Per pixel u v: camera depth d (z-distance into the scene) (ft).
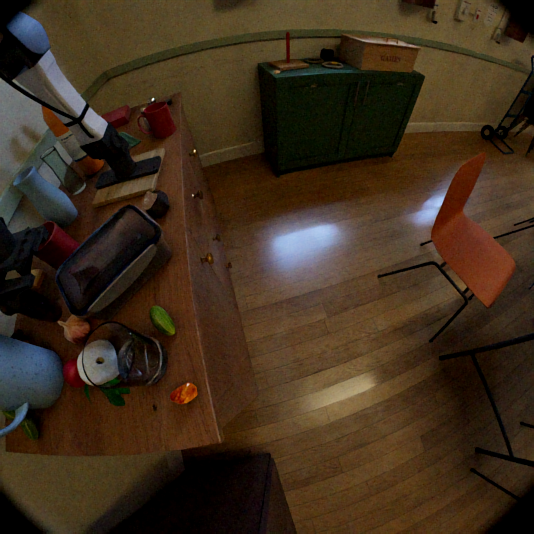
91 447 0.781
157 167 1.682
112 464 1.556
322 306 3.882
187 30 3.132
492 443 2.297
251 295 4.079
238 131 5.520
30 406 0.733
